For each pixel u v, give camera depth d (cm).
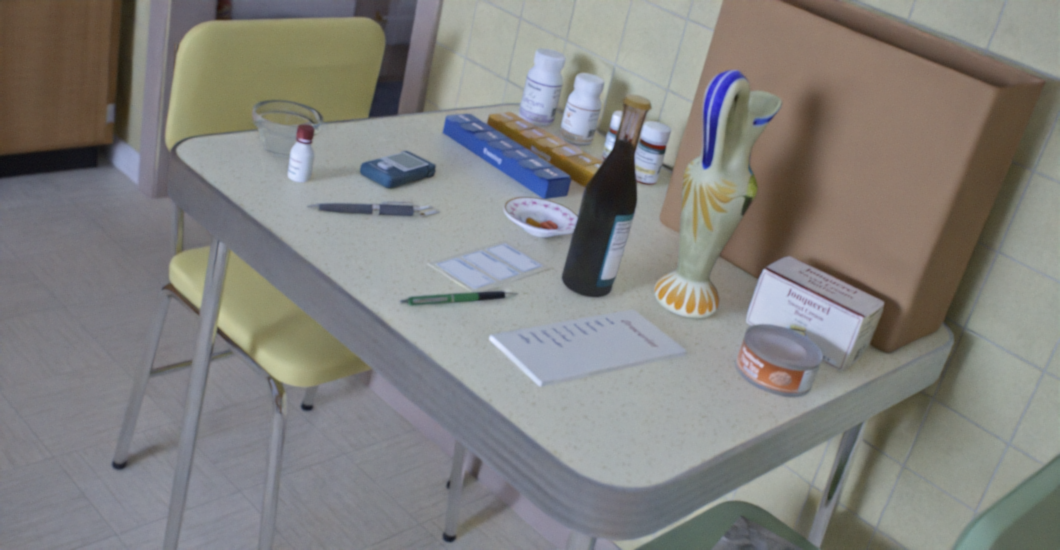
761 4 138.3
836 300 127.7
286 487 206.6
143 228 279.6
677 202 152.5
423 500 211.9
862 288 135.5
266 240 127.7
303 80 181.6
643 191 164.4
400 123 166.9
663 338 124.8
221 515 196.4
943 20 143.1
